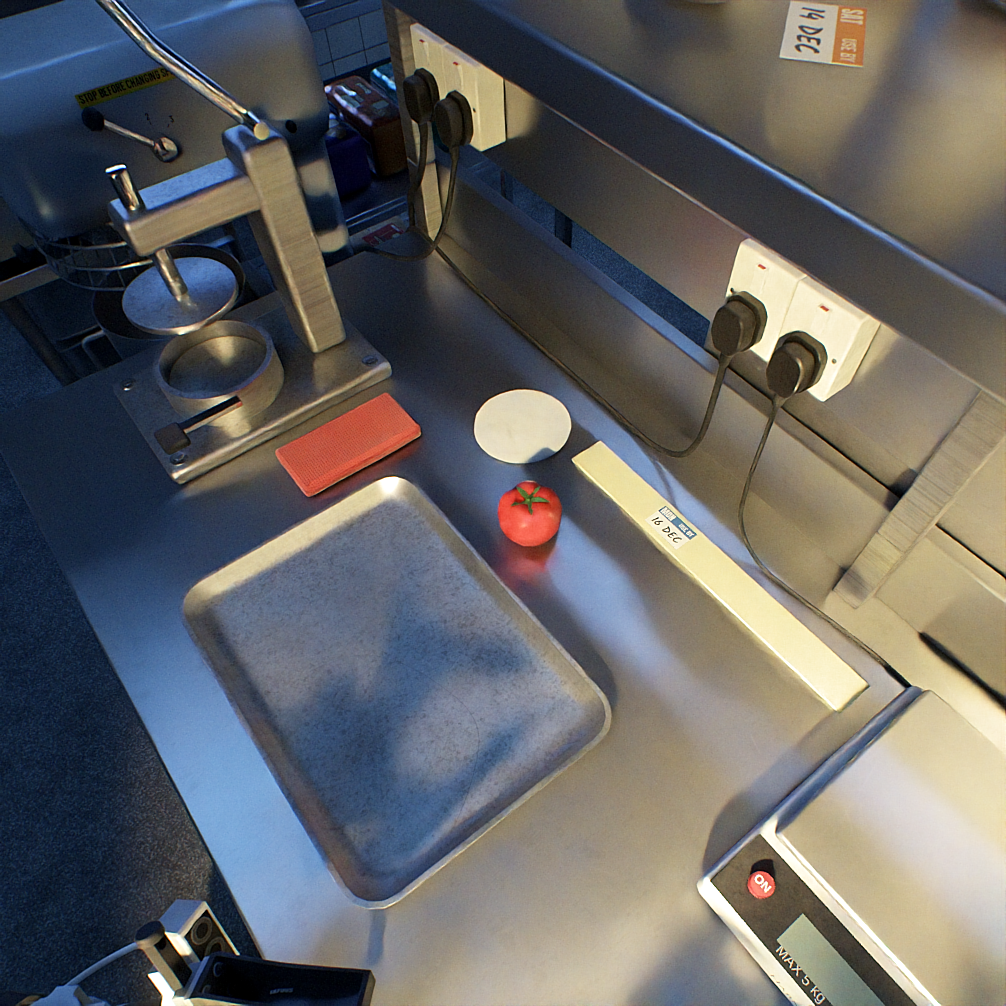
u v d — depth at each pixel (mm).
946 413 490
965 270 191
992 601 562
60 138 774
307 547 699
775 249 232
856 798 519
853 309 473
